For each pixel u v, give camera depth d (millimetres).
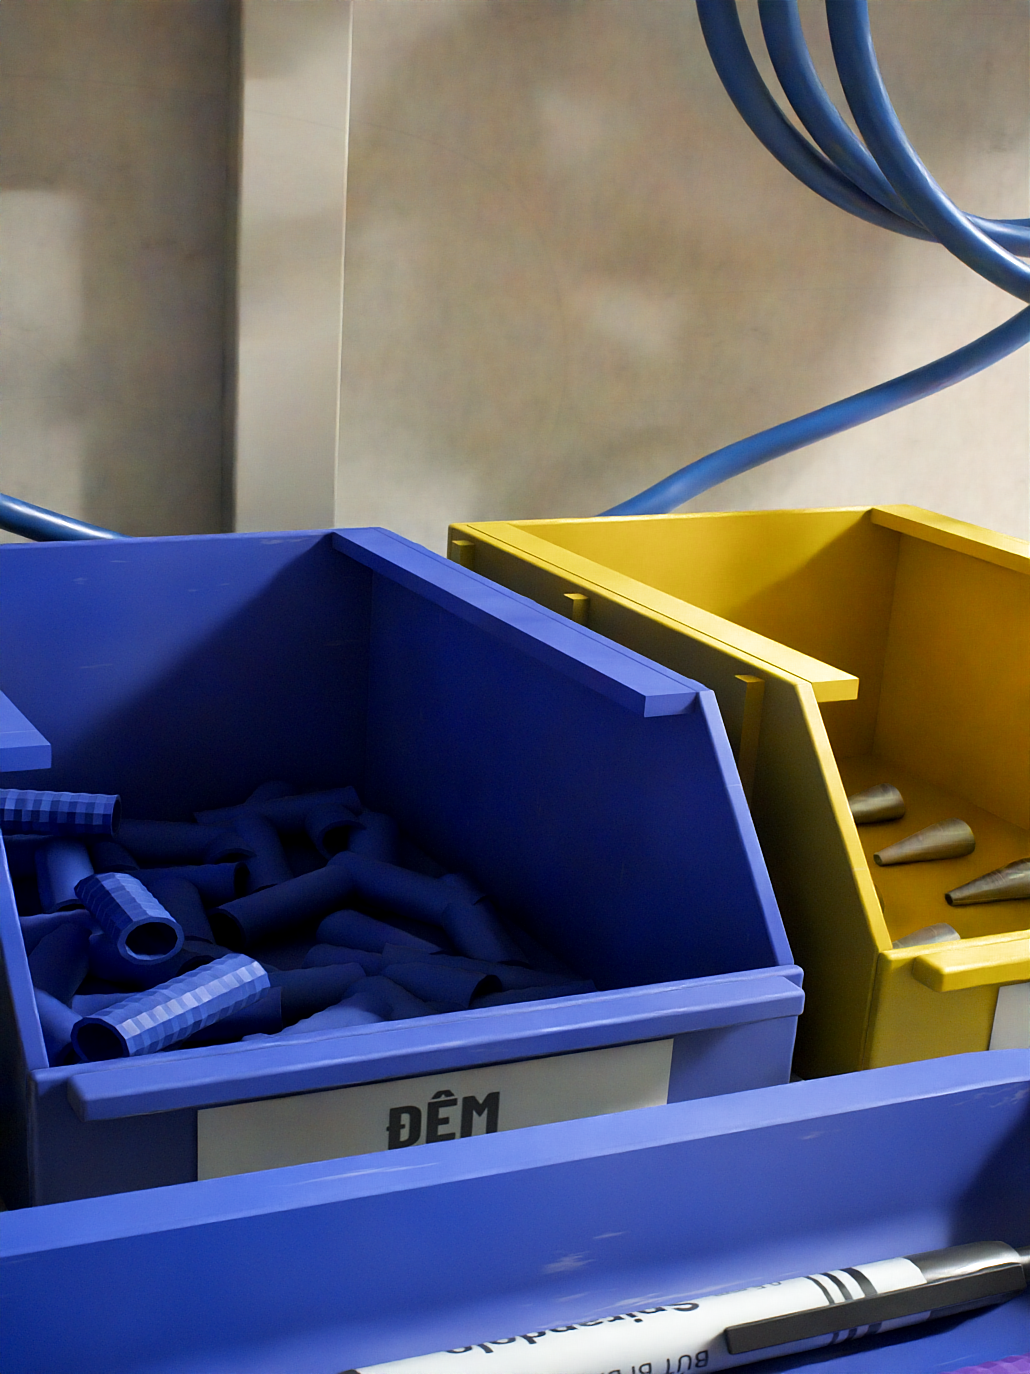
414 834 428
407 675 422
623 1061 302
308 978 340
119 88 423
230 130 429
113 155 428
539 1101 298
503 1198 258
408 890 382
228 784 437
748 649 349
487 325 474
